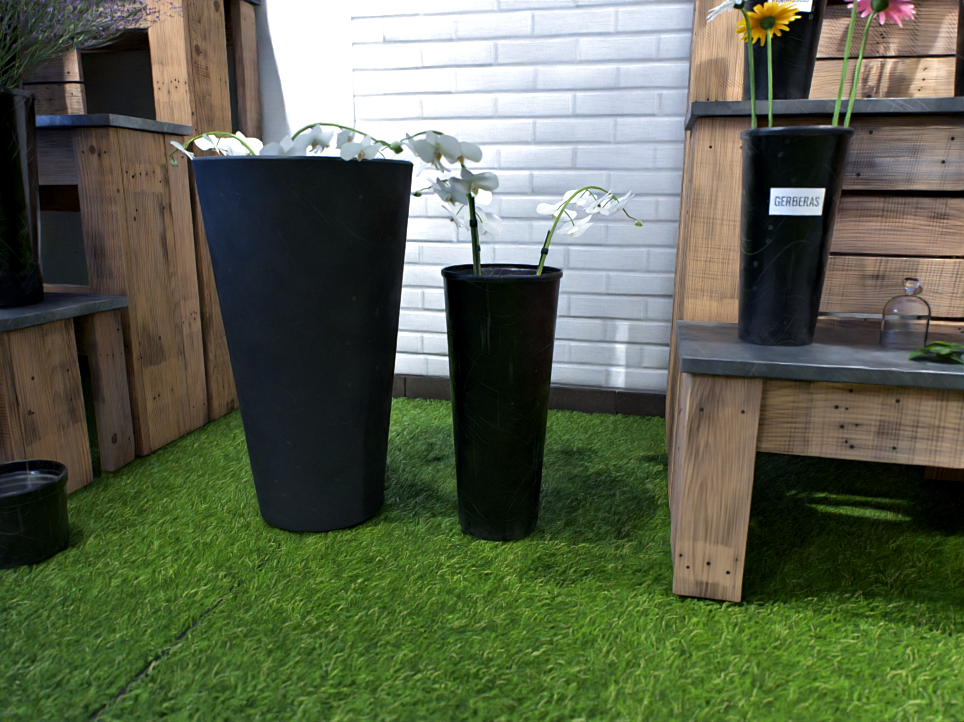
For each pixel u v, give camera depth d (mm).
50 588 1034
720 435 961
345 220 1056
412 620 959
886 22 1337
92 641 922
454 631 949
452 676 851
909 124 1105
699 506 990
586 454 1589
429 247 1921
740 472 966
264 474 1196
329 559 1149
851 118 1122
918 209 1148
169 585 1052
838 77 1376
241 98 1851
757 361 917
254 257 1056
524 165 1812
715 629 971
